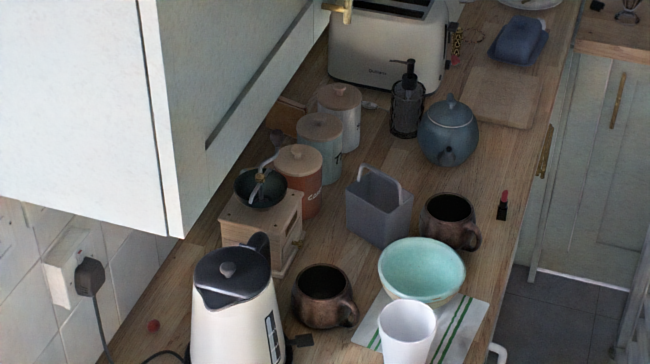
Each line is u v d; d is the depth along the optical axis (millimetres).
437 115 1952
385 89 2205
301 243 1763
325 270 1680
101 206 1050
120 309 1643
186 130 984
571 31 2442
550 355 2791
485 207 1910
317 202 1869
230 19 1055
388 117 2146
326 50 2364
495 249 1816
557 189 2766
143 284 1713
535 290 2994
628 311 2518
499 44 2306
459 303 1707
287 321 1672
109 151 992
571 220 2817
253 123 1178
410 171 1997
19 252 1296
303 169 1806
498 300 1714
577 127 2618
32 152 1033
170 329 1656
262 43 1171
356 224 1825
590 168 2685
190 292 1724
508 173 1994
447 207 1847
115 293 1611
